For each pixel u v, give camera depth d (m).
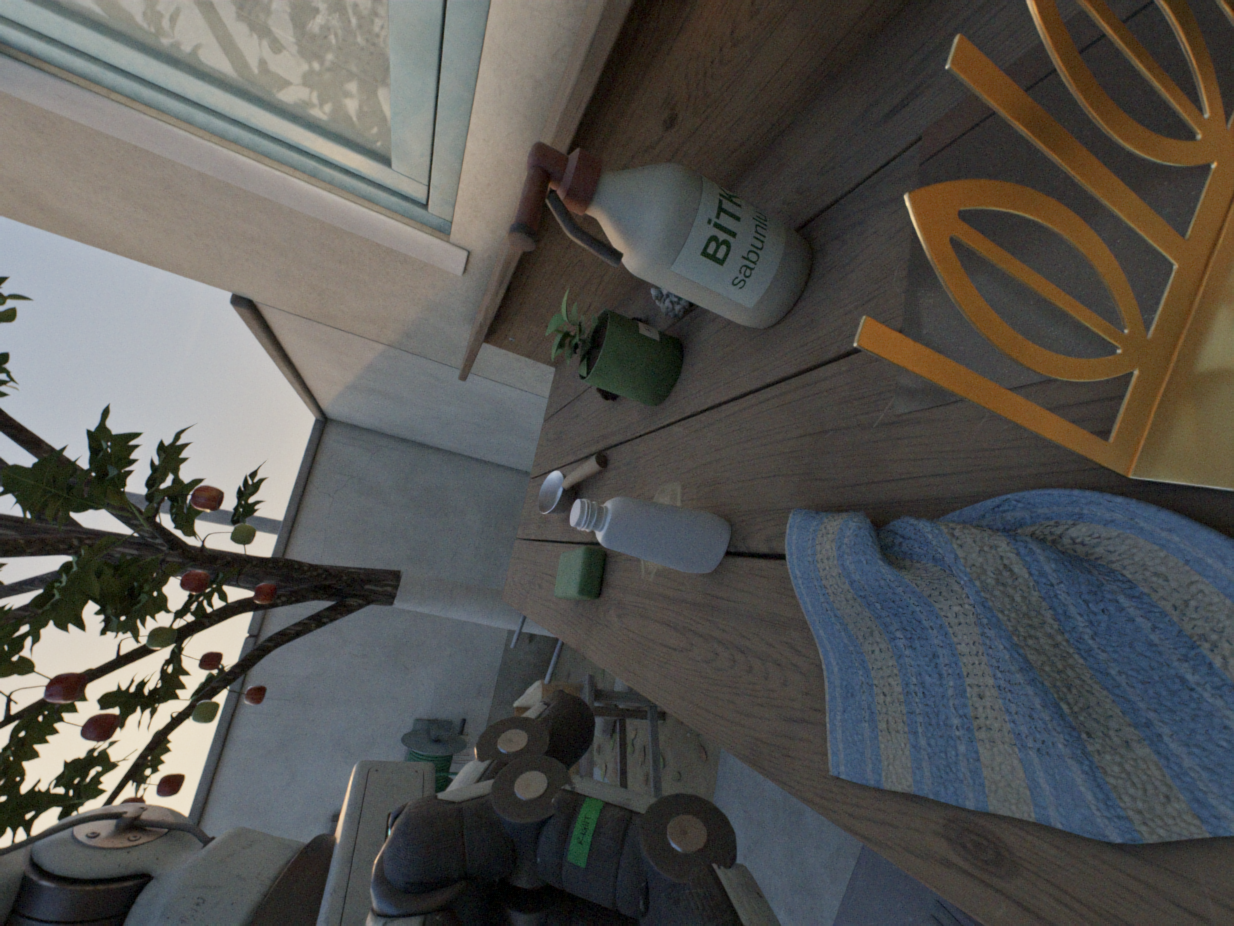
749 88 0.477
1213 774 0.157
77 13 0.616
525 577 1.006
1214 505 0.173
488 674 2.891
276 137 0.735
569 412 1.019
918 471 0.278
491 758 0.155
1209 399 0.178
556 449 1.039
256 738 2.425
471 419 2.073
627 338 0.561
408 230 0.852
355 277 1.068
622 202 0.365
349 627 2.624
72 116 0.739
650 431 0.635
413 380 1.704
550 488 0.866
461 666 2.834
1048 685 0.187
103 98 0.695
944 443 0.269
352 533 2.665
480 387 1.634
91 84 0.690
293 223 0.913
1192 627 0.168
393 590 1.969
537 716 0.175
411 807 0.125
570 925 0.127
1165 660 0.173
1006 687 0.204
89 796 1.400
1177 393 0.186
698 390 0.538
